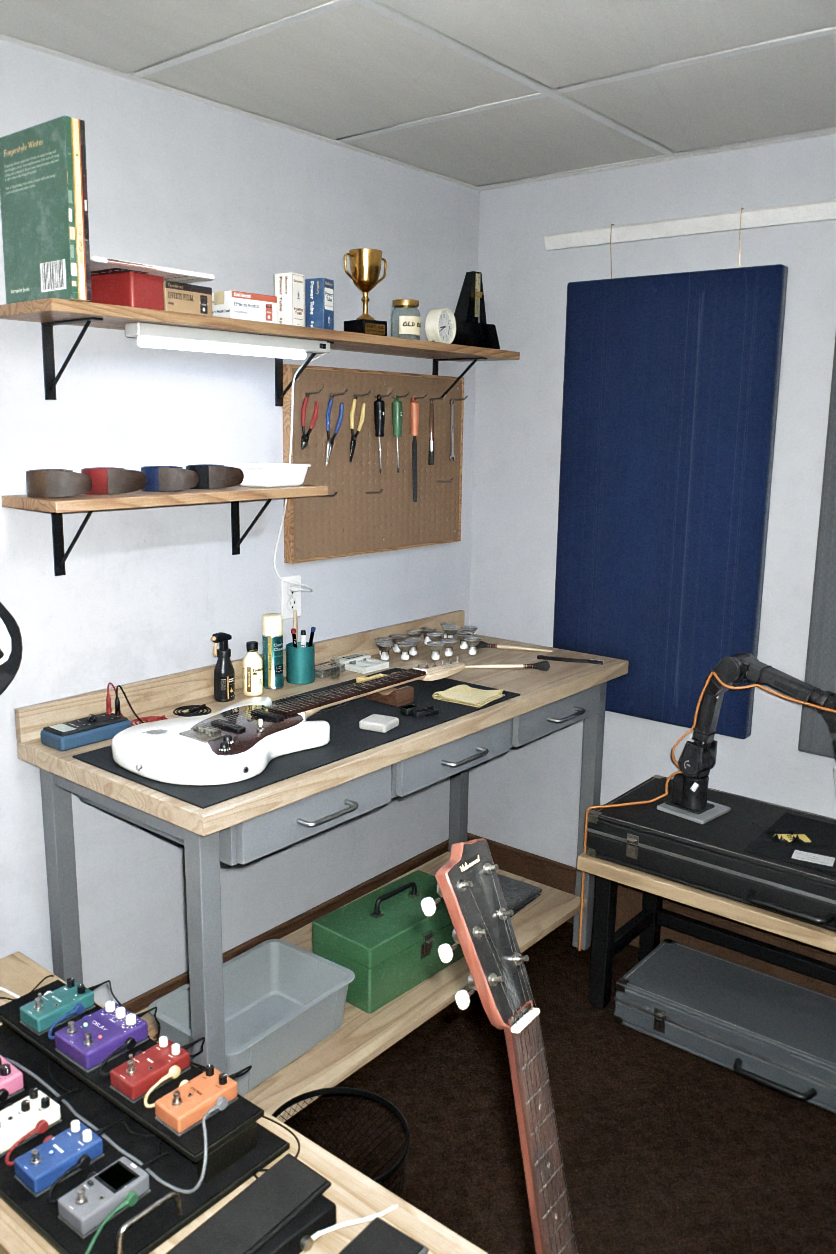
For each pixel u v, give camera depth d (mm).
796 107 2168
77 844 2194
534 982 2807
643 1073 2411
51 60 1904
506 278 2972
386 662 2681
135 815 1853
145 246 2124
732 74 1974
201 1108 1452
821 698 2266
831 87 2034
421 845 3206
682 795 2575
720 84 2034
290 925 2751
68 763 1907
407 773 2093
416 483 2868
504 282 2979
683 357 2605
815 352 2442
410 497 2889
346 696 2196
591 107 2201
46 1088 1614
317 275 2522
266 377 2437
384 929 2393
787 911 2203
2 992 1923
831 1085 2255
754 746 2688
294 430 2499
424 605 3049
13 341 1925
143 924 2367
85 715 2124
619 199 2709
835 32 1743
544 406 2952
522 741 2437
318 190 2485
